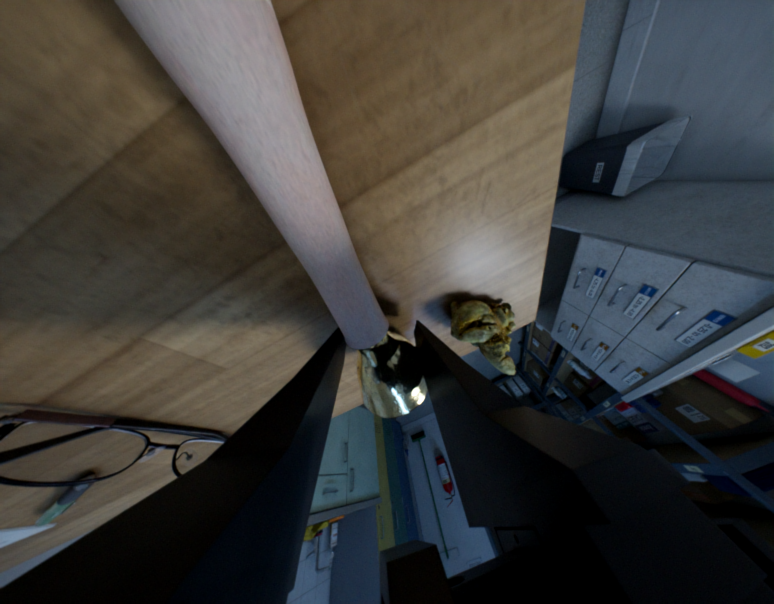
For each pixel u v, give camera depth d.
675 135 0.645
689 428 0.969
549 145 0.068
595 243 0.714
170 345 0.081
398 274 0.088
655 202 0.683
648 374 0.771
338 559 1.388
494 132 0.061
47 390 0.079
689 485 1.119
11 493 0.123
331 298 0.056
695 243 0.514
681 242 0.534
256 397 0.123
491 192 0.074
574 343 1.138
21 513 0.145
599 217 0.761
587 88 0.736
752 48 0.479
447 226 0.079
